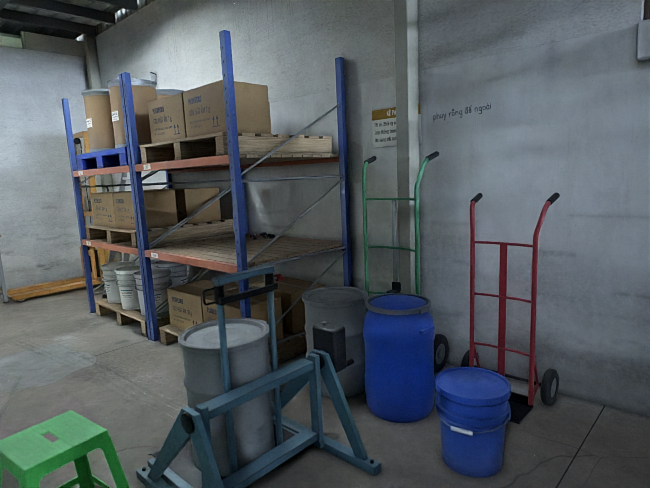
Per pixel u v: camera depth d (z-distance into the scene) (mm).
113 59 5833
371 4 3122
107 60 5951
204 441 1610
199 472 2000
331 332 2116
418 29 2913
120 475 1657
